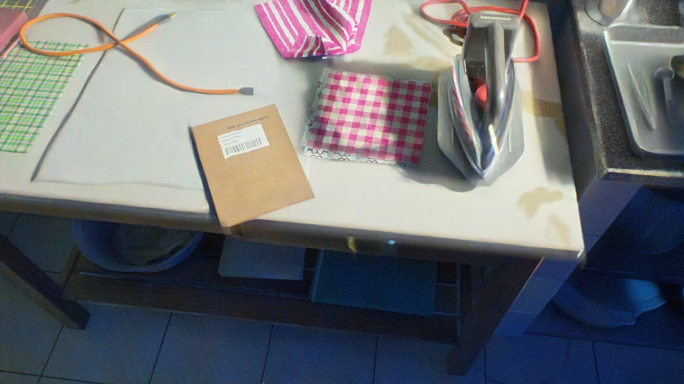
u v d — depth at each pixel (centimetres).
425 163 85.2
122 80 96.3
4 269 119.3
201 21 105.6
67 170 84.9
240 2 109.1
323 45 99.8
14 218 174.0
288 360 147.0
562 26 110.2
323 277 139.1
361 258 142.1
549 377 143.8
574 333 146.6
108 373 145.4
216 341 150.2
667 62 92.0
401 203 80.9
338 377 144.3
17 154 86.9
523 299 127.1
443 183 82.9
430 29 103.8
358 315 135.1
